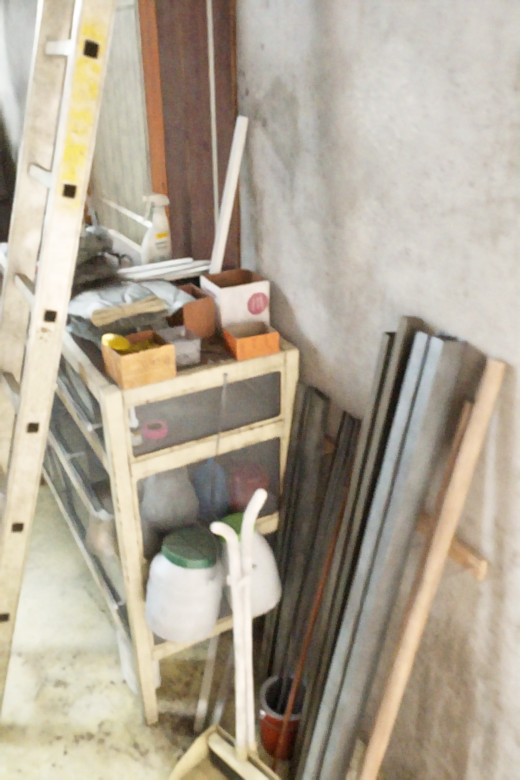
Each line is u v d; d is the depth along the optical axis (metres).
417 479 1.243
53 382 1.577
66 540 2.651
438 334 1.219
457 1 1.013
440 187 1.131
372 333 1.392
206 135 1.818
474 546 1.267
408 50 1.122
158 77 2.001
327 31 1.294
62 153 1.386
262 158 1.614
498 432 1.145
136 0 2.101
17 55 3.555
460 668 1.395
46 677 2.073
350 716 1.464
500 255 1.053
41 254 1.461
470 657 1.357
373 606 1.338
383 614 1.367
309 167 1.451
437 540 1.211
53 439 2.208
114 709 1.971
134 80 2.277
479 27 0.989
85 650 2.165
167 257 2.102
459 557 1.286
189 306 1.645
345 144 1.326
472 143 1.050
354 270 1.396
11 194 4.237
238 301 1.663
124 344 1.473
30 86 1.595
